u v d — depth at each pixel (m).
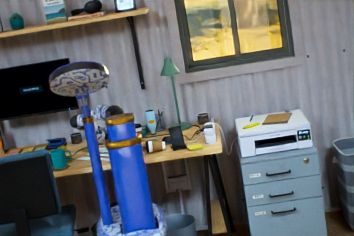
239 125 3.892
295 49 4.093
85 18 3.874
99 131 3.835
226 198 4.223
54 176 3.610
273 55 4.141
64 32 4.108
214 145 3.603
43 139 4.282
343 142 4.144
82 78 3.005
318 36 4.090
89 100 4.206
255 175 3.714
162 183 4.327
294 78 4.143
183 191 4.347
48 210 3.370
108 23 4.101
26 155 3.292
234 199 4.342
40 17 4.095
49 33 4.124
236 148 4.144
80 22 3.858
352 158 3.828
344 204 4.060
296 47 4.090
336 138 4.222
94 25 4.109
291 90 4.161
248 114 4.199
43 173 3.309
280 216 3.768
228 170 4.304
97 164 3.189
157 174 4.324
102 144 4.031
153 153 3.648
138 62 4.126
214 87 4.181
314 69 4.124
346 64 4.125
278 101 4.189
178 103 4.204
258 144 3.794
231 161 4.274
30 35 4.118
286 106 4.188
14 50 4.158
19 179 3.302
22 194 3.327
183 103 4.203
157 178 4.330
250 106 4.195
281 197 3.742
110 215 3.260
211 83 4.169
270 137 3.729
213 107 4.198
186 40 4.169
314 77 4.138
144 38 4.117
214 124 4.055
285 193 3.735
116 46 4.119
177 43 4.103
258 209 3.762
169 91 4.188
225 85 4.176
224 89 4.176
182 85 4.168
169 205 4.355
